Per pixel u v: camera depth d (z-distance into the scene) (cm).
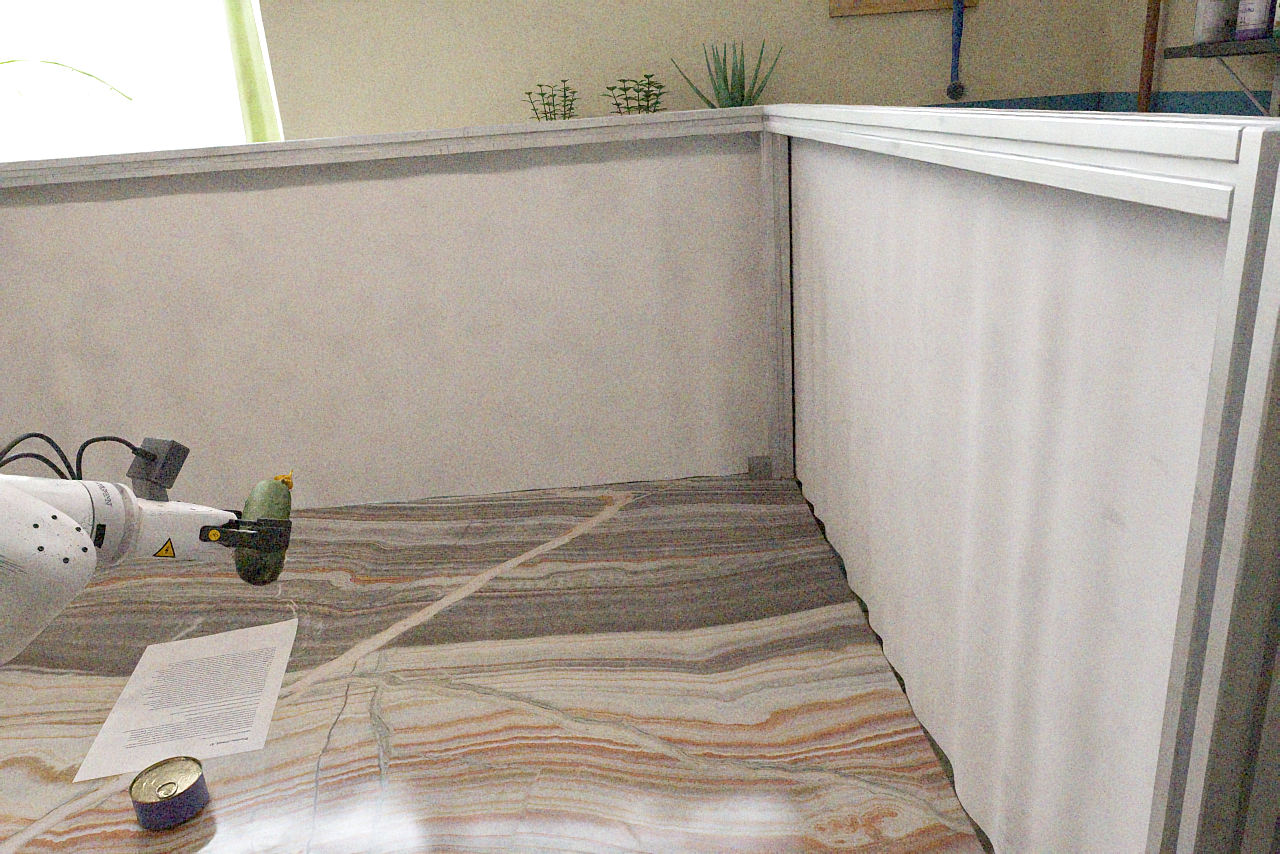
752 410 177.0
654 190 162.5
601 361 172.3
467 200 162.1
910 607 108.1
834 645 123.4
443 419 175.1
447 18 227.6
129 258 163.3
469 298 167.5
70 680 128.3
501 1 226.6
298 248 163.5
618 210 163.7
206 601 146.9
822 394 150.2
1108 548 62.9
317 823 98.9
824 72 233.3
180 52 487.4
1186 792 47.4
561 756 106.3
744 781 100.4
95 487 82.4
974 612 87.3
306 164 154.7
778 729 108.1
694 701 114.1
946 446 93.0
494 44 229.7
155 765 103.8
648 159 160.8
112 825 100.8
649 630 130.0
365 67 230.9
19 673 130.9
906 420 105.2
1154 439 56.3
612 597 139.3
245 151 153.6
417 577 149.6
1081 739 68.9
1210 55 163.9
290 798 102.8
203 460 175.7
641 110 235.4
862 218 116.9
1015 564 78.2
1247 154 39.2
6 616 69.5
